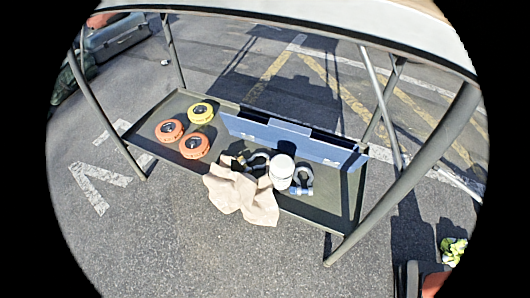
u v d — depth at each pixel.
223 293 0.600
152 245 0.683
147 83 1.335
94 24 1.380
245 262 0.665
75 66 0.405
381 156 0.976
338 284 0.624
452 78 1.589
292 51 1.680
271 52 1.655
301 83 1.365
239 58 1.572
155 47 1.717
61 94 1.162
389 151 0.998
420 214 0.781
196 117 0.727
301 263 0.667
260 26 2.058
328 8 0.109
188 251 0.679
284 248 0.699
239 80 1.366
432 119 1.182
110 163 0.902
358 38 0.156
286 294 0.605
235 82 1.351
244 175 0.575
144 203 0.785
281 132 0.541
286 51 1.674
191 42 1.771
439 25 0.088
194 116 0.729
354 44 1.855
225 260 0.667
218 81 1.354
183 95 0.864
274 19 0.172
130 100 1.212
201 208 0.784
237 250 0.690
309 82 1.377
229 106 0.820
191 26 2.055
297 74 1.439
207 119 0.752
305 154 0.642
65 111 1.149
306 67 1.510
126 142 0.664
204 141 0.652
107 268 0.612
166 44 1.753
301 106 1.206
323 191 0.587
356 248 0.700
